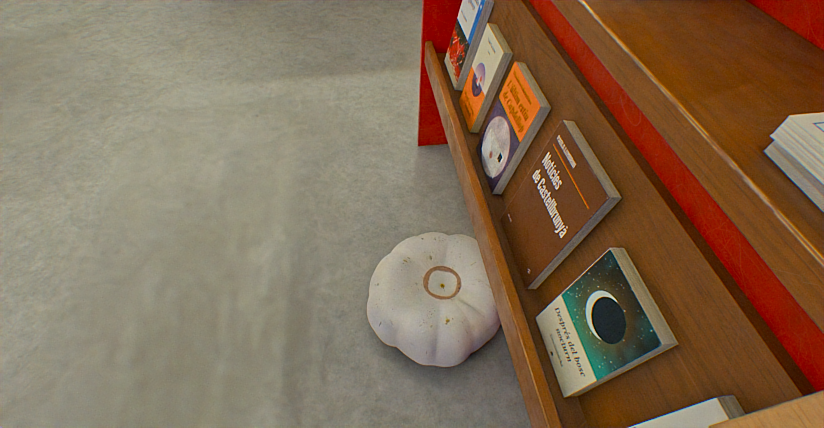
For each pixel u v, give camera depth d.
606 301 0.427
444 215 1.086
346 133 1.294
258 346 0.846
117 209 1.071
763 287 0.304
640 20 0.268
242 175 1.163
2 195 1.092
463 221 1.074
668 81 0.222
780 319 0.294
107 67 1.502
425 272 0.802
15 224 1.032
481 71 0.764
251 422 0.754
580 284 0.468
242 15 1.794
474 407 0.780
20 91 1.394
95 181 1.134
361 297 0.924
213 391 0.787
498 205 0.694
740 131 0.195
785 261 0.161
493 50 0.715
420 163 1.213
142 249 0.993
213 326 0.871
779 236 0.163
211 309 0.896
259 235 1.029
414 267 0.799
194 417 0.757
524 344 0.503
